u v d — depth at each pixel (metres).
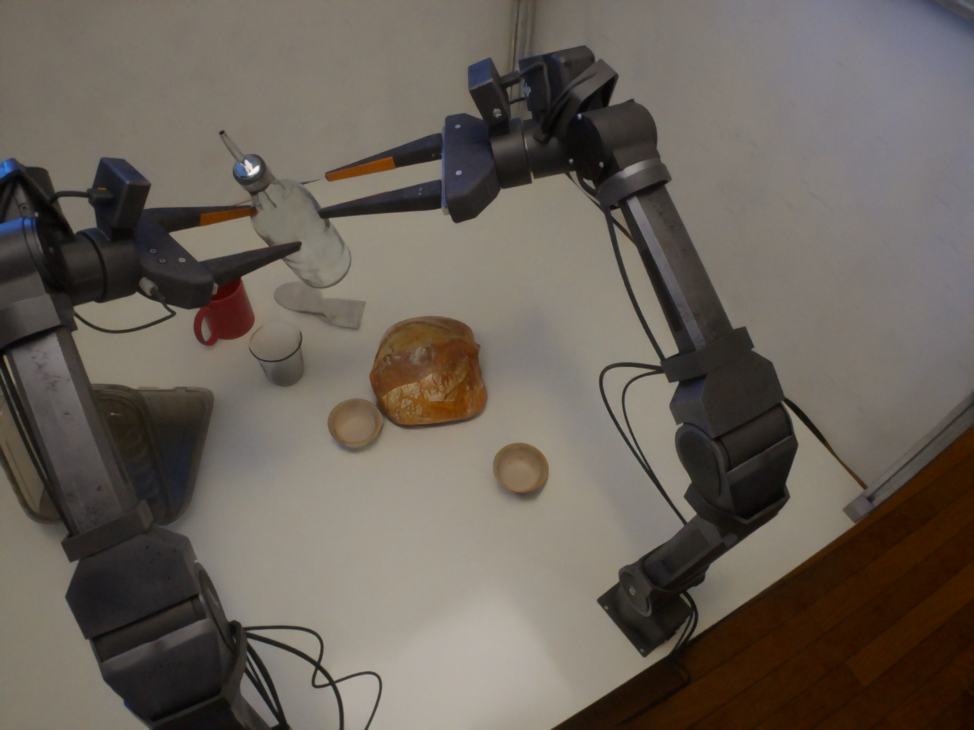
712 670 1.635
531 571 0.875
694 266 0.519
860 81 0.746
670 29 0.989
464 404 0.976
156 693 0.418
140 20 0.969
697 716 1.565
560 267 1.233
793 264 0.953
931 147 0.698
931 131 0.690
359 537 0.894
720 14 0.888
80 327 1.097
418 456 0.975
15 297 0.399
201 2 0.998
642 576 0.698
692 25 0.942
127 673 0.409
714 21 0.902
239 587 0.842
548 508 0.933
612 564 0.885
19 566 0.837
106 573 0.407
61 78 0.971
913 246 0.772
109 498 0.412
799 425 1.037
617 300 1.187
